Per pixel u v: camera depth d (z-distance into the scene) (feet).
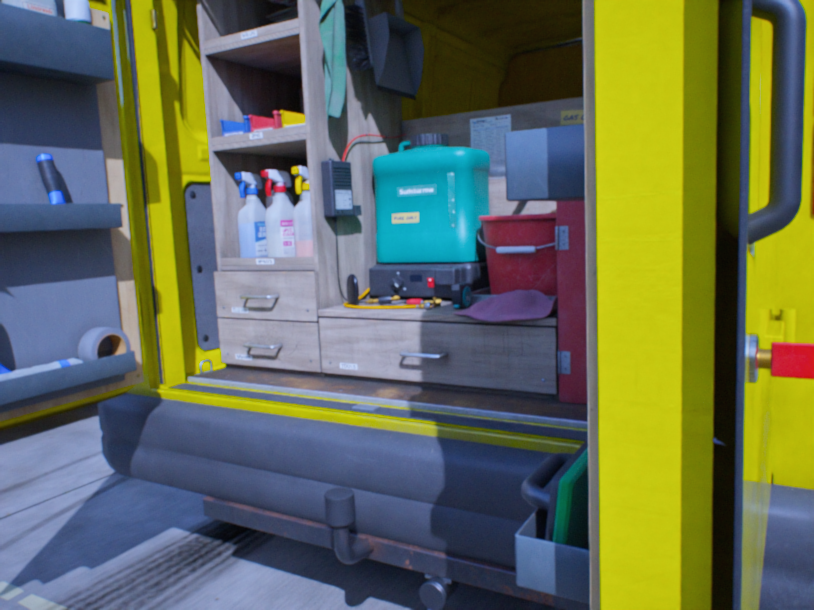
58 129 4.911
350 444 4.682
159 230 6.018
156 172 5.973
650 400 1.421
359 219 6.480
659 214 1.364
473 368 5.229
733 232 1.390
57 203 4.719
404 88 6.809
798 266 3.396
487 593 5.768
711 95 1.289
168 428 5.625
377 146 6.728
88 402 5.573
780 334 3.049
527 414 4.656
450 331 5.290
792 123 1.373
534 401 4.970
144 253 5.982
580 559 1.847
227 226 6.606
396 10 6.501
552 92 12.847
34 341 4.792
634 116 1.364
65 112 4.955
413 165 6.188
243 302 6.375
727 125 1.347
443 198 6.095
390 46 6.668
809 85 3.274
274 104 7.156
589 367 1.532
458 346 5.271
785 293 3.440
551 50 12.754
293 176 7.452
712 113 1.292
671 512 1.429
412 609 5.583
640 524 1.466
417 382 5.575
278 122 6.134
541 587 1.918
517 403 4.938
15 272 4.664
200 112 6.902
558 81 12.763
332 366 5.932
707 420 1.368
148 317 6.049
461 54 11.530
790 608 3.381
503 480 4.095
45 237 4.845
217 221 6.492
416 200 6.238
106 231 5.272
